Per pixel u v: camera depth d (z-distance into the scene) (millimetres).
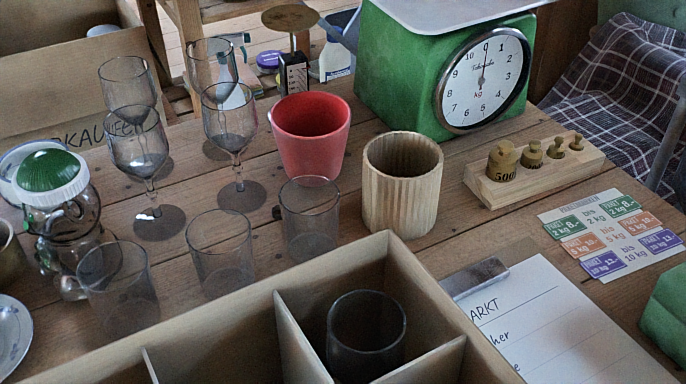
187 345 491
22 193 624
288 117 864
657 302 646
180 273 744
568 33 1777
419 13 779
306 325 558
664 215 817
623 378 634
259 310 511
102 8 1477
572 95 1575
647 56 1453
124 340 453
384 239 541
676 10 1606
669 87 1408
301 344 475
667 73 1410
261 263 756
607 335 672
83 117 1294
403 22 762
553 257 763
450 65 816
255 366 555
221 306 484
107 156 910
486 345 453
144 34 1250
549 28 1724
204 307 475
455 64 818
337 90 1039
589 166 862
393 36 869
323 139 788
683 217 814
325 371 447
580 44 1833
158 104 1361
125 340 453
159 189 856
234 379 550
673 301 626
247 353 538
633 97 1475
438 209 826
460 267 751
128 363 469
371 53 932
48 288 728
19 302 688
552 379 633
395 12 781
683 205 934
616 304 710
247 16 2895
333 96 855
